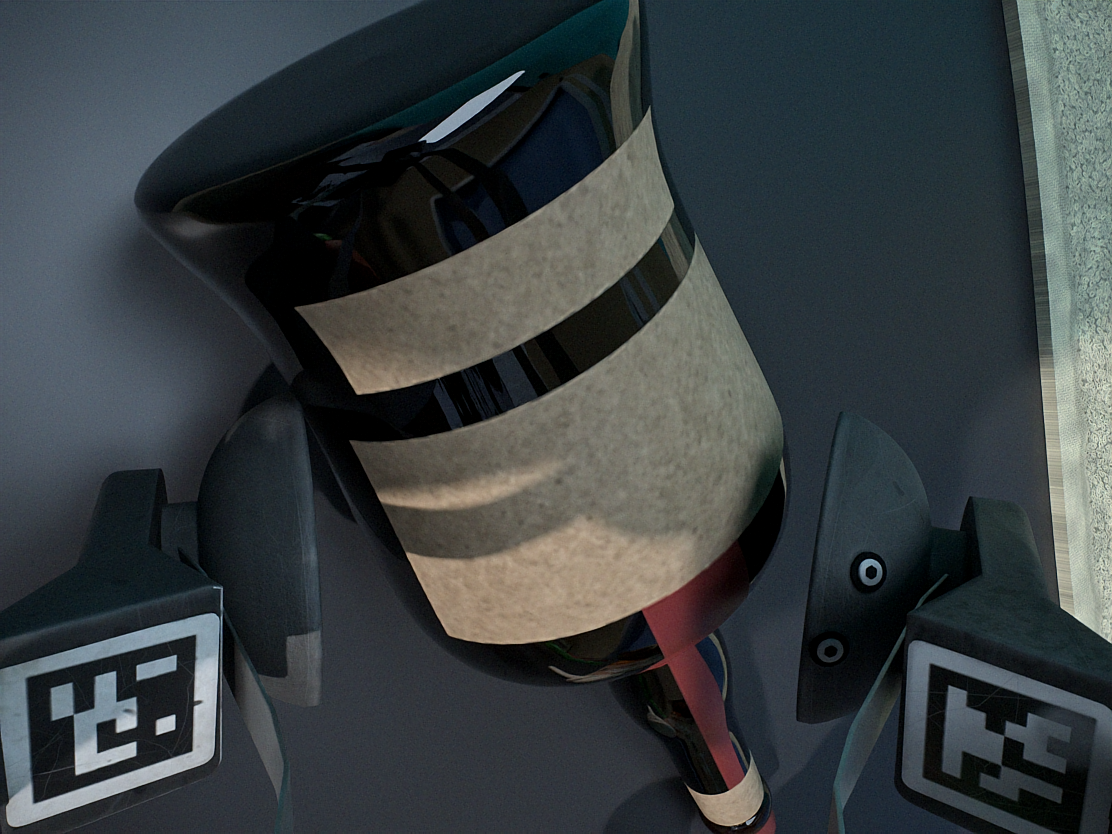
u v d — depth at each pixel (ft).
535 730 0.582
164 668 0.285
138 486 0.359
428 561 0.382
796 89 0.670
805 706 0.364
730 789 0.582
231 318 0.486
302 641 0.345
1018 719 0.277
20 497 0.442
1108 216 0.832
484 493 0.351
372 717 0.530
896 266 0.725
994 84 0.775
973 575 0.339
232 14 0.482
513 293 0.315
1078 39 0.806
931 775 0.304
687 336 0.363
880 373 0.720
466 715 0.558
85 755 0.280
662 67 0.613
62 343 0.449
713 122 0.635
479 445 0.341
